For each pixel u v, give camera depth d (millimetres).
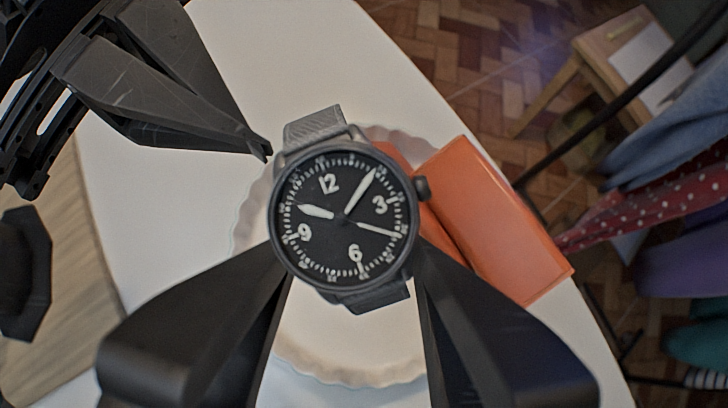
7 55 67
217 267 77
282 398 319
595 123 555
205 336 53
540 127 1264
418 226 86
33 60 108
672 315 1055
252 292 72
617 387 326
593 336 347
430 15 1409
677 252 319
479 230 279
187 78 93
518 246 260
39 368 279
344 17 463
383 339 335
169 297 62
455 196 296
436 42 1359
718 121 183
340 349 330
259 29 451
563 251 584
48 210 342
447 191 301
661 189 367
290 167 85
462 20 1412
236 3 468
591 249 898
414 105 422
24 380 268
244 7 465
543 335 60
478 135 1234
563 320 352
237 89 419
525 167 1207
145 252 354
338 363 325
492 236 272
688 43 286
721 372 230
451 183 301
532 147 1234
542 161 766
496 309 70
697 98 199
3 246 258
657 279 347
